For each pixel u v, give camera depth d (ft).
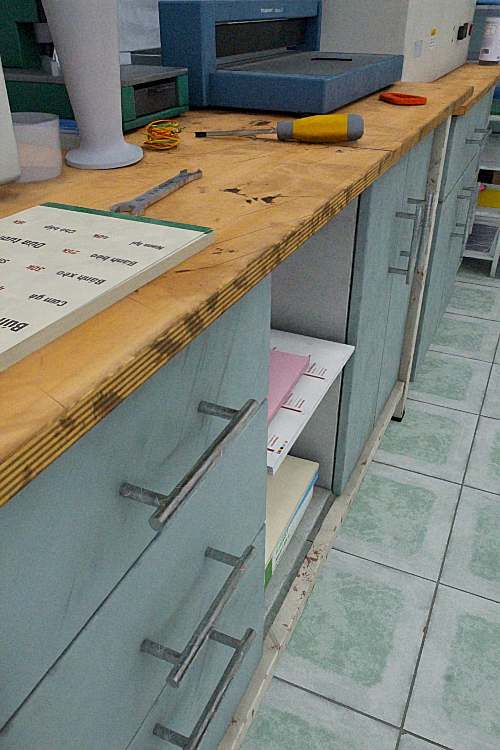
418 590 3.769
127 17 3.841
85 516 1.275
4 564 1.075
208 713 1.907
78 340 1.020
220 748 2.583
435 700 3.180
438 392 5.658
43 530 1.155
